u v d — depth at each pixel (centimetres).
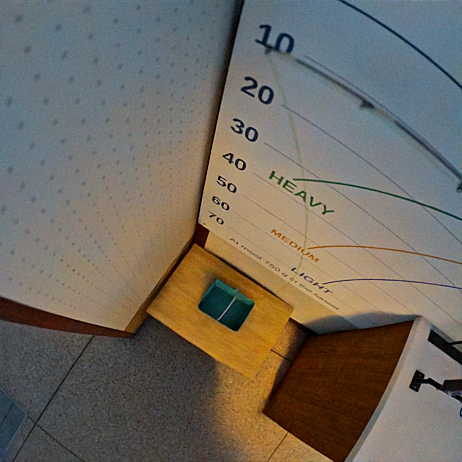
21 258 25.4
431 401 56.1
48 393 108.9
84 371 116.7
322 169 49.0
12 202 20.5
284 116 44.5
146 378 120.8
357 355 85.0
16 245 23.7
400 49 25.1
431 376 58.7
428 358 60.4
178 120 42.2
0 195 18.7
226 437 115.3
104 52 20.1
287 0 28.0
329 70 33.4
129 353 123.6
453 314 55.4
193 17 27.1
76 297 44.4
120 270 58.7
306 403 92.7
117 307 72.7
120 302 72.8
